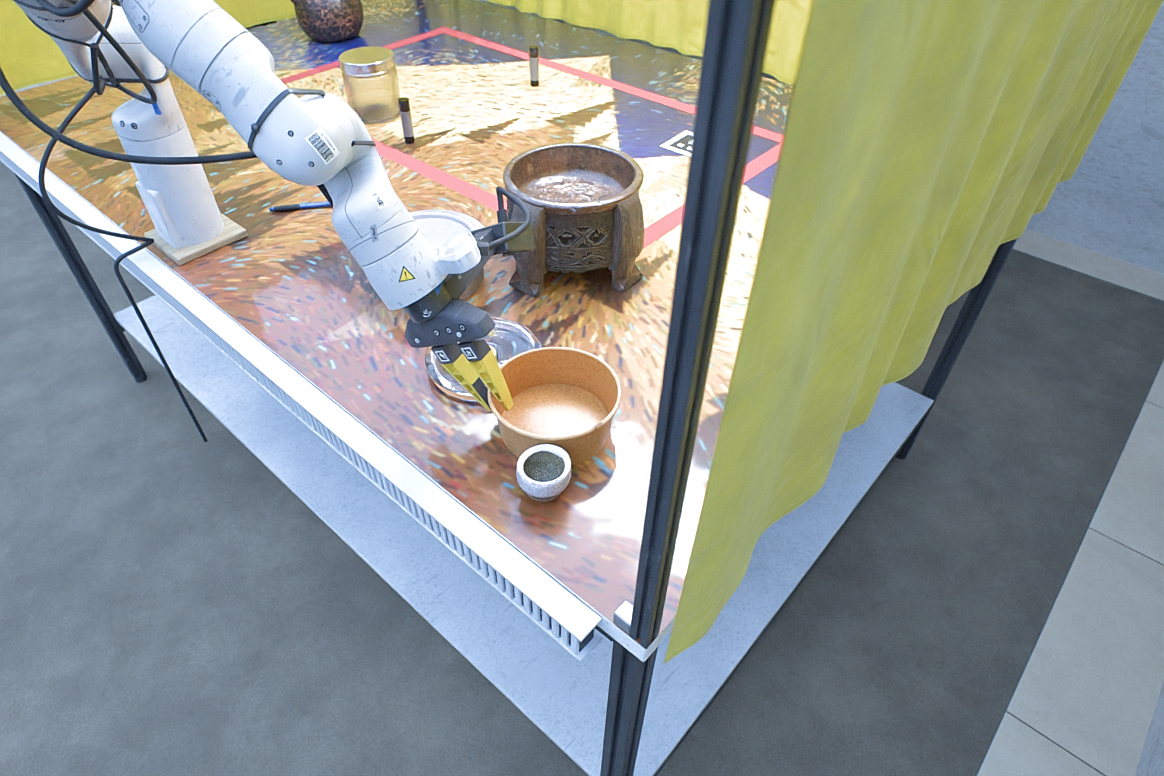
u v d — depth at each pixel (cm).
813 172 32.0
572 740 115.4
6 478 186.9
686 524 72.6
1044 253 259.7
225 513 177.9
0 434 198.7
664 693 120.8
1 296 247.4
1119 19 87.6
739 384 38.9
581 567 69.1
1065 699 141.5
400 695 144.0
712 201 32.6
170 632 154.5
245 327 97.2
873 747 135.5
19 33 159.0
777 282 35.4
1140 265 252.8
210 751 136.4
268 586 162.6
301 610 158.1
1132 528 171.2
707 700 119.9
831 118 30.7
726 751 135.4
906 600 158.1
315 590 161.8
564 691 121.3
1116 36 90.0
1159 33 217.7
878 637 151.8
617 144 137.9
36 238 275.5
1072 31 72.5
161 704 143.1
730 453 43.7
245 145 139.7
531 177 105.6
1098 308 235.4
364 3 210.7
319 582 163.3
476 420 83.8
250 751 136.3
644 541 53.0
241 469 188.4
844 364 58.9
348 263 108.4
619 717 81.5
